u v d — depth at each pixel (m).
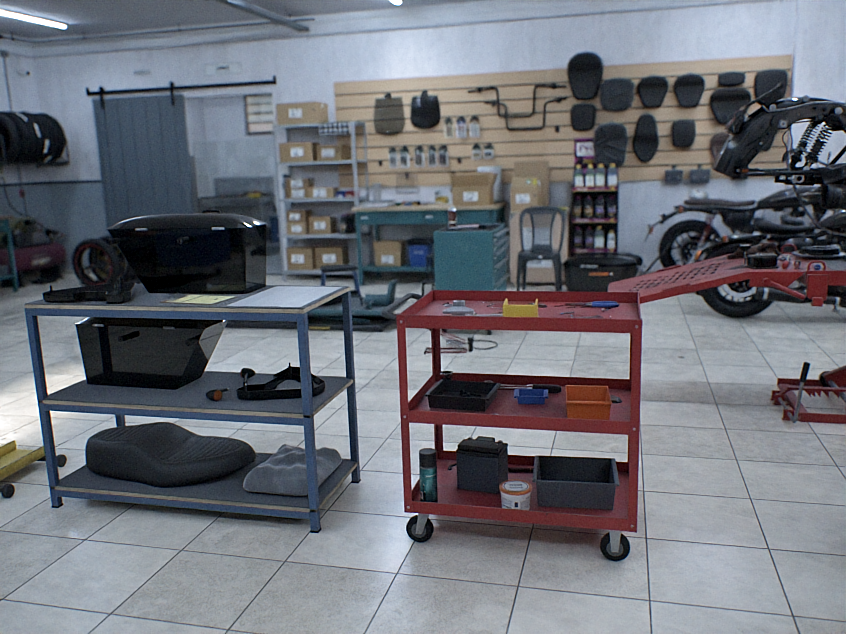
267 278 9.381
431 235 9.026
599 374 4.842
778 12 7.669
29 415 4.406
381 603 2.422
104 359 3.222
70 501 3.242
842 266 3.805
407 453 2.697
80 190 10.089
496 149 8.612
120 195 9.899
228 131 13.849
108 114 9.715
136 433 3.284
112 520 3.057
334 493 3.233
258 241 3.121
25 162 9.135
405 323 2.603
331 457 3.193
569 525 2.603
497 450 2.830
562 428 2.540
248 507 2.945
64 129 9.965
